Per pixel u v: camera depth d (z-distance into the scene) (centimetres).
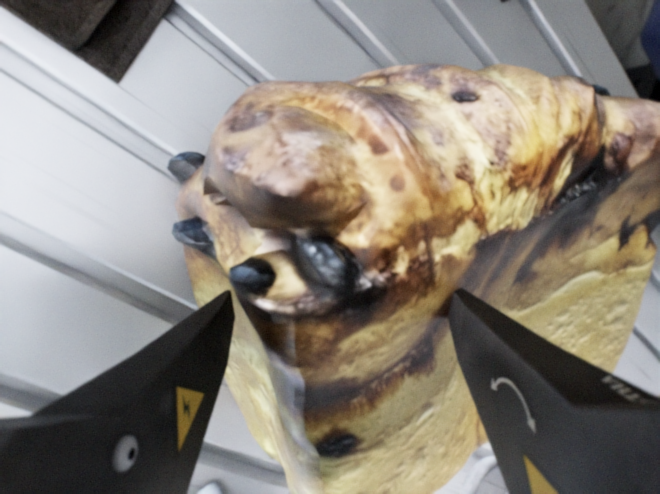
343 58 20.0
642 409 5.7
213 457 19.9
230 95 17.7
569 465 7.1
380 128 9.7
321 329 9.3
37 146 14.6
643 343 41.0
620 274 17.4
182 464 9.4
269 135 9.2
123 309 16.6
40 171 14.8
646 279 18.5
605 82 30.6
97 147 15.5
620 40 158.2
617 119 13.7
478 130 11.1
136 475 7.7
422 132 10.3
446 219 10.1
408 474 13.5
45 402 16.4
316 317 9.1
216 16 17.0
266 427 15.7
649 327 38.6
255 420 16.8
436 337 12.6
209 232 11.3
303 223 9.1
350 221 9.5
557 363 8.1
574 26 28.1
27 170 14.6
